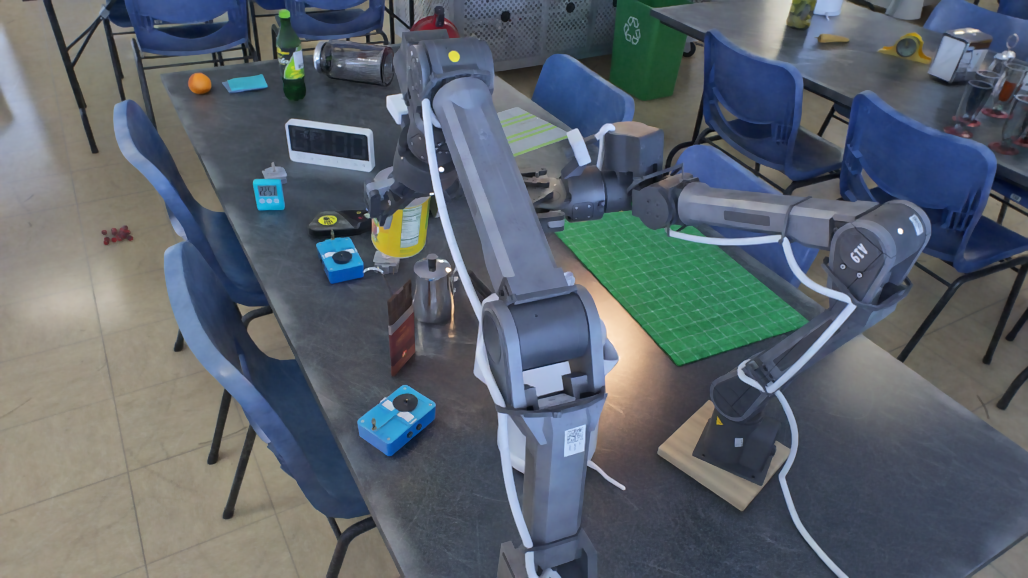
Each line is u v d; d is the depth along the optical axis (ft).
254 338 7.475
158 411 6.618
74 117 11.399
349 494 4.182
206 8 9.403
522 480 3.207
